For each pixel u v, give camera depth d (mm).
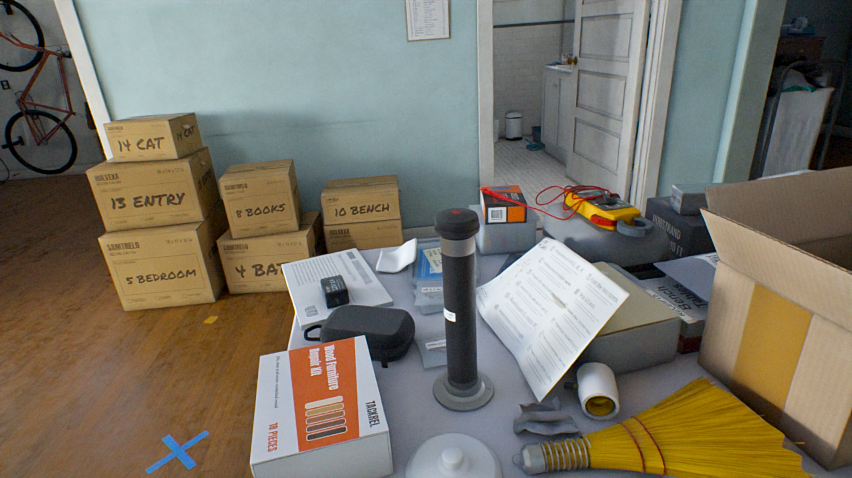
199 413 1703
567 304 697
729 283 613
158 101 2530
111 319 2345
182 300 2411
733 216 632
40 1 4634
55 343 2182
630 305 688
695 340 708
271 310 2322
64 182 4968
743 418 550
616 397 594
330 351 667
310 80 2551
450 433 593
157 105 2537
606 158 3292
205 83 2514
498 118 5336
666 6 2541
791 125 2807
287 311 2304
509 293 804
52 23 4715
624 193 3096
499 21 5043
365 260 1084
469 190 2868
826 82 2737
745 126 2768
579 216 917
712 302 646
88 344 2156
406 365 733
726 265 614
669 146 2863
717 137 2865
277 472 511
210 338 2135
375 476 549
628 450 525
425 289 898
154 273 2341
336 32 2470
